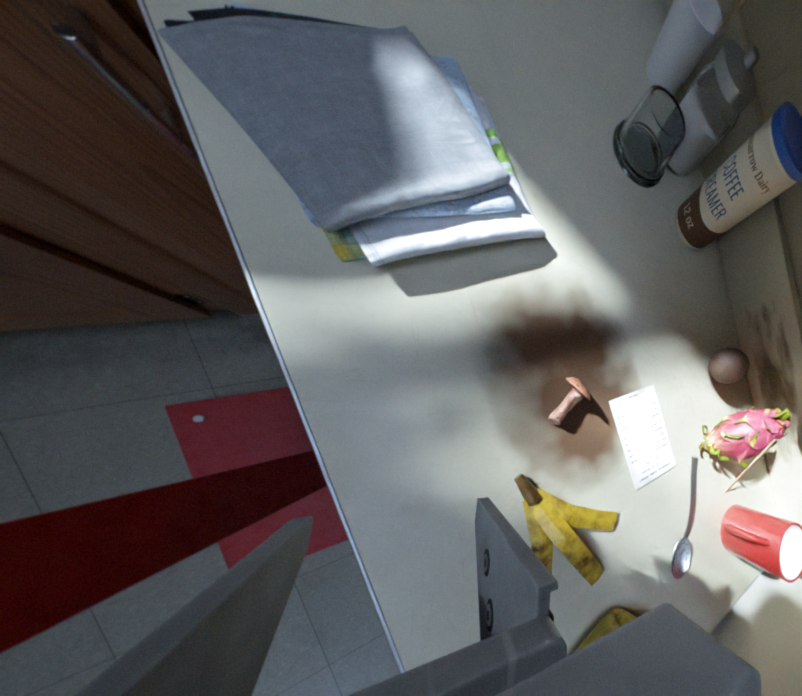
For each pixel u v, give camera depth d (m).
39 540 0.229
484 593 0.086
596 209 0.341
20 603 0.212
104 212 0.377
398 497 0.221
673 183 0.420
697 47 0.357
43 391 0.601
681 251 0.421
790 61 0.345
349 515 0.205
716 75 0.316
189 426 0.694
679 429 0.396
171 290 0.569
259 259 0.189
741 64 0.309
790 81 0.350
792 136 0.287
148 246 0.439
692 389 0.416
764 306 0.436
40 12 0.215
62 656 0.595
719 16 0.360
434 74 0.239
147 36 0.251
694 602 0.391
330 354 0.205
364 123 0.211
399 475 0.223
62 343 0.616
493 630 0.074
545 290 0.299
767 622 0.427
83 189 0.341
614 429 0.336
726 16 0.372
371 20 0.231
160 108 0.281
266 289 0.190
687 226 0.400
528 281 0.289
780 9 0.340
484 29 0.281
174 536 0.325
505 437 0.268
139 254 0.446
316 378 0.200
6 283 0.434
